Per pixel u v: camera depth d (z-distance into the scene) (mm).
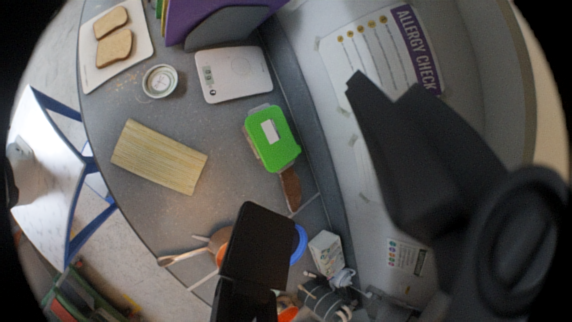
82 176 204
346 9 253
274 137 452
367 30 256
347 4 242
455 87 186
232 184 469
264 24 416
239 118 463
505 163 79
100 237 696
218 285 64
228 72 407
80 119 362
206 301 424
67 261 137
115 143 268
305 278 688
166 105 339
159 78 307
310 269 700
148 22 242
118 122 266
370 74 317
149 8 223
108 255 724
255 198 515
